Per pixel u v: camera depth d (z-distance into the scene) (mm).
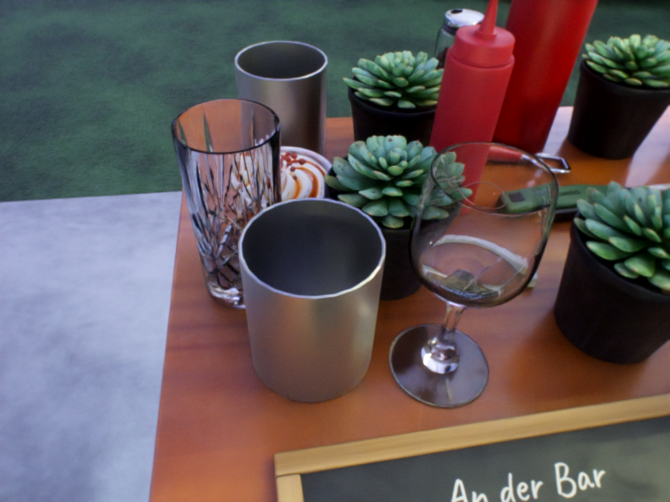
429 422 353
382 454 327
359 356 347
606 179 565
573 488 317
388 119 483
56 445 1313
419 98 504
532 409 362
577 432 344
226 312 419
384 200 381
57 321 1597
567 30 499
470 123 430
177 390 367
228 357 388
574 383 378
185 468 327
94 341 1546
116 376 1461
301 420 352
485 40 398
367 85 510
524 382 378
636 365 391
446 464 326
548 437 341
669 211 339
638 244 346
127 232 1898
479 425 343
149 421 1366
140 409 1390
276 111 498
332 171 412
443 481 318
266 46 540
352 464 323
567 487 318
